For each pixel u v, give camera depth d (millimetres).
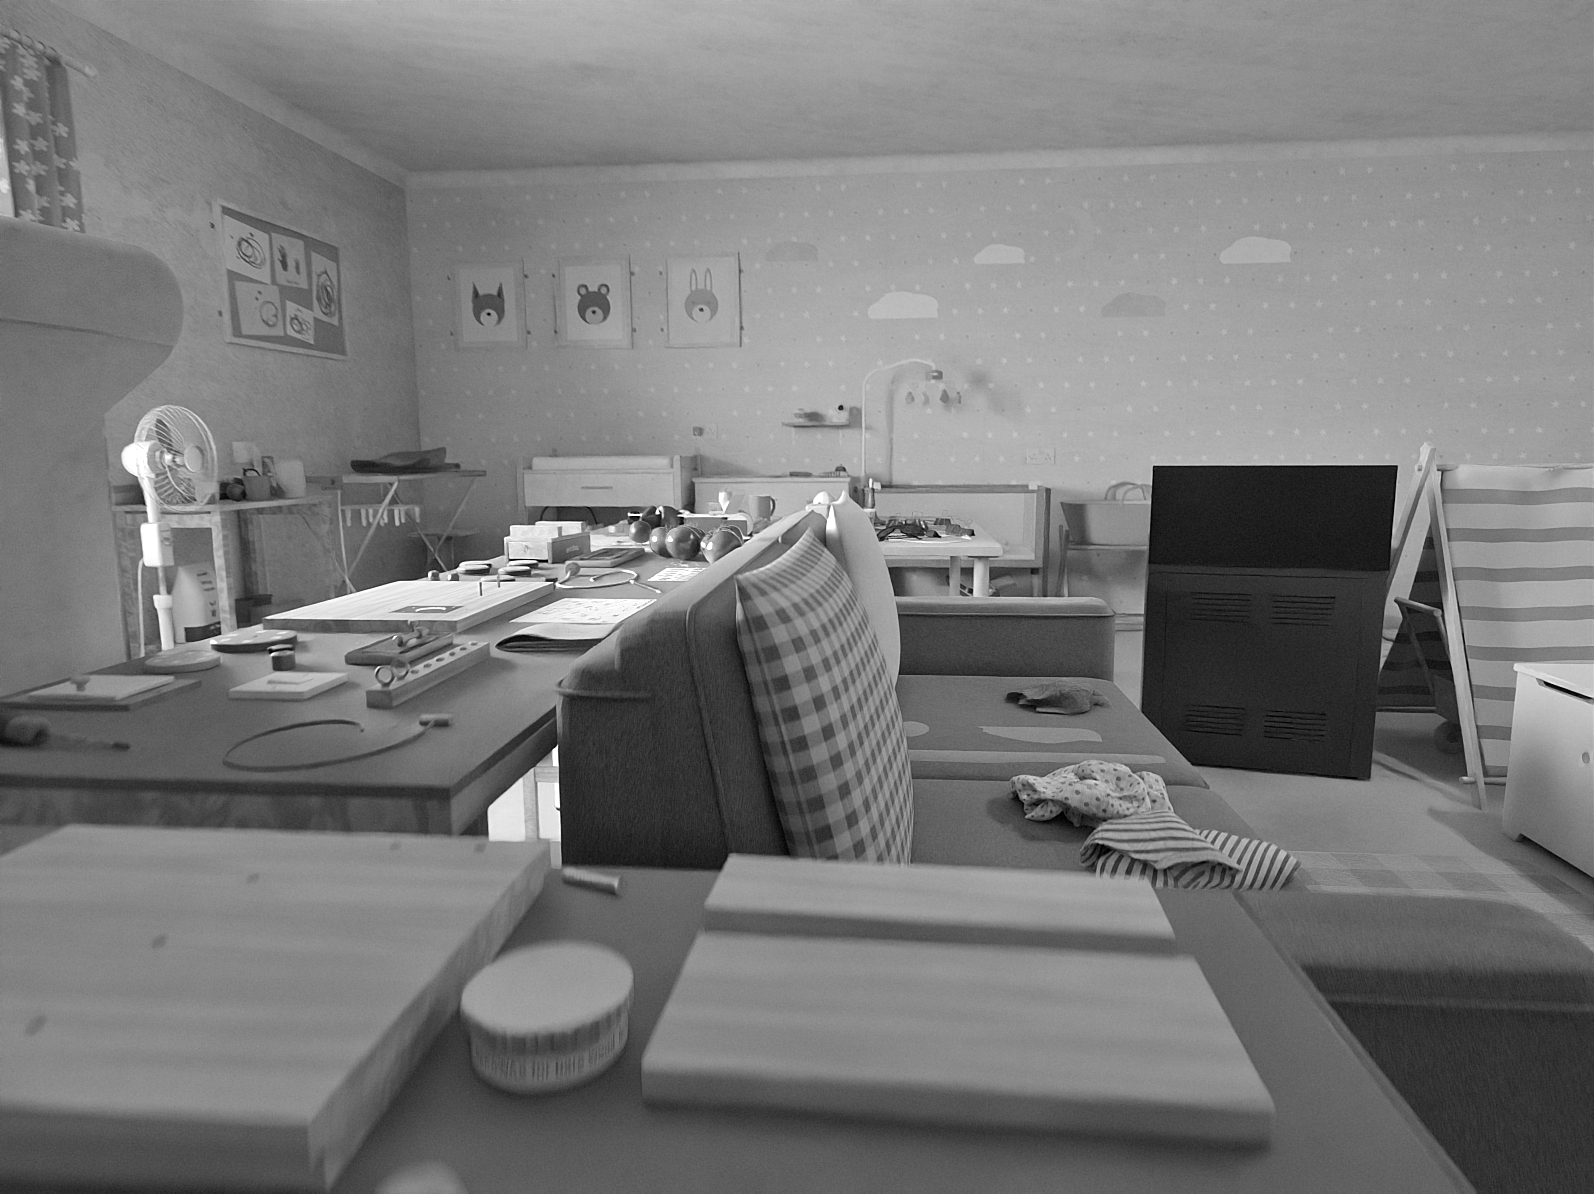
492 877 582
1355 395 5215
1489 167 4994
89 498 1411
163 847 630
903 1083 422
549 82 4136
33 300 1294
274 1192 385
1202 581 3066
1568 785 2346
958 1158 401
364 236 5118
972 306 5334
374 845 631
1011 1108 417
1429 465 3031
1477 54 3909
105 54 3428
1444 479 3053
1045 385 5359
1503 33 3710
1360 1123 420
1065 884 609
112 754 879
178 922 529
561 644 1320
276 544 4404
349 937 512
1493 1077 742
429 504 5792
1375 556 2904
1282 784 2987
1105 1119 413
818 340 5439
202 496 3300
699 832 947
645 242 5450
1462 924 808
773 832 984
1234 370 5254
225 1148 376
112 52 3458
